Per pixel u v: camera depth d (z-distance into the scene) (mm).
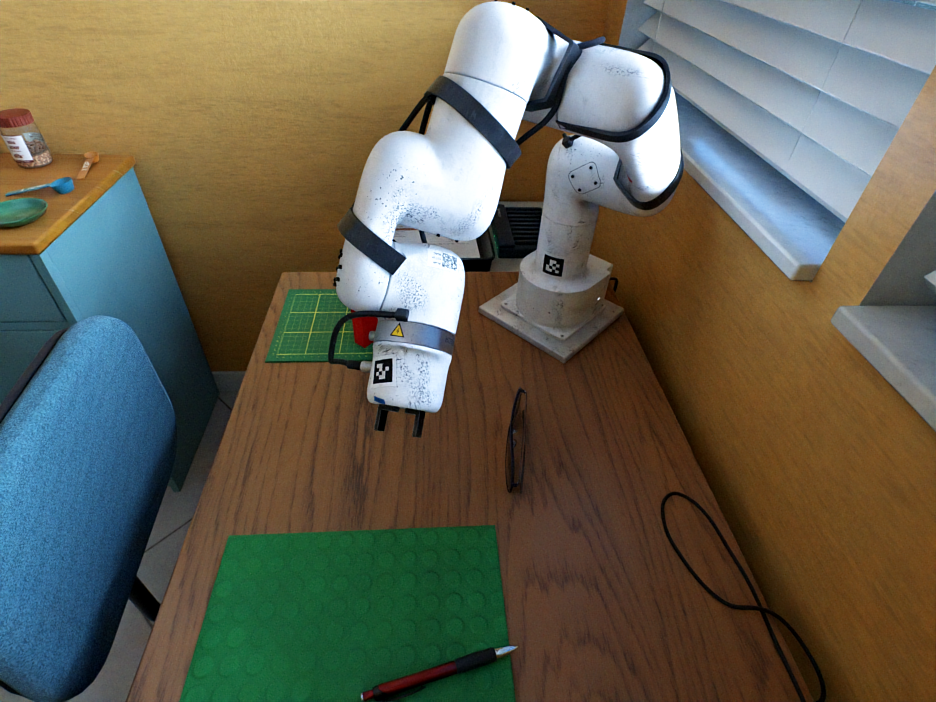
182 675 453
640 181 552
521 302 826
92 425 557
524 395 726
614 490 614
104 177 1086
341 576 521
